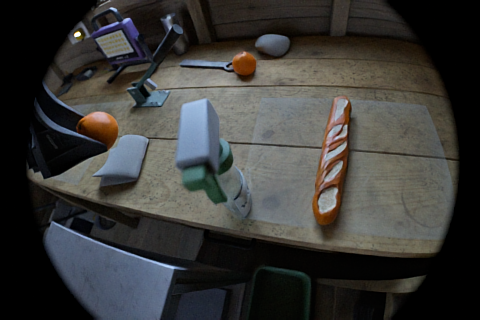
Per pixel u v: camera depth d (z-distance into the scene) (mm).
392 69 395
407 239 220
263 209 280
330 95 381
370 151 299
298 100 388
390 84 371
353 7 461
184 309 722
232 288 825
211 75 497
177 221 303
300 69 444
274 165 317
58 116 227
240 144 355
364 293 489
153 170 358
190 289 315
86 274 276
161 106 463
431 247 205
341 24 478
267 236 260
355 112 346
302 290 881
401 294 228
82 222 1074
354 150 306
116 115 484
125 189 346
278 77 441
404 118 319
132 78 582
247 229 269
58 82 911
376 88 373
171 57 606
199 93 462
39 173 431
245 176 315
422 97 338
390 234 228
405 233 224
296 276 923
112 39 489
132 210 322
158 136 406
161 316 233
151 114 454
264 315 855
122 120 466
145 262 275
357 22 494
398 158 282
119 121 466
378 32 498
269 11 529
